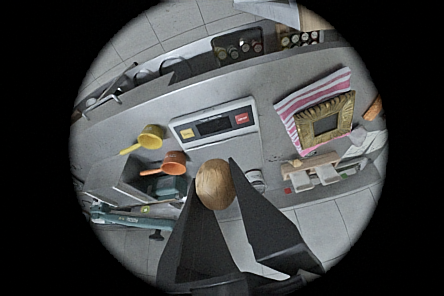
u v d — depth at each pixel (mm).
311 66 240
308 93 267
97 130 302
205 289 52
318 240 537
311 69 244
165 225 385
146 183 474
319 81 251
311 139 354
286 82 263
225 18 804
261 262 51
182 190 473
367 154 542
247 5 439
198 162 369
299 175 487
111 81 820
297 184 471
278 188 708
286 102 281
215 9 757
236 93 273
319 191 640
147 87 391
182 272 67
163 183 454
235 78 249
